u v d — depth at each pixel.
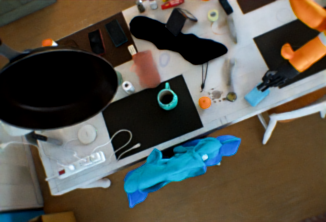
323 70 1.555
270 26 1.655
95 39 1.788
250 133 2.278
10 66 0.651
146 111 1.650
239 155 2.255
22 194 2.199
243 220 2.149
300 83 1.560
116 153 1.623
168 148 1.617
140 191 1.483
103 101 0.807
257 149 2.245
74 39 1.823
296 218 2.100
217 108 1.596
